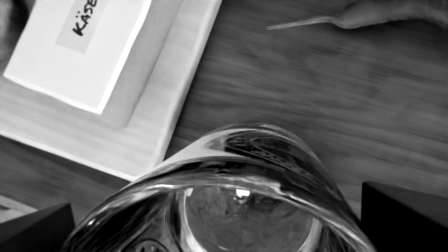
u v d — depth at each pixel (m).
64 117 0.456
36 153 0.473
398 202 0.083
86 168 0.461
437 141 0.411
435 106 0.417
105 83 0.399
